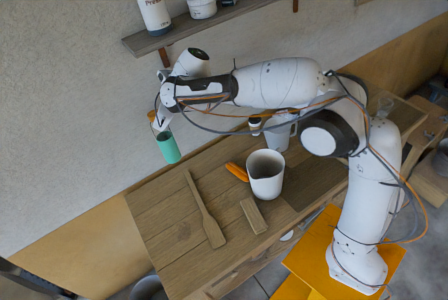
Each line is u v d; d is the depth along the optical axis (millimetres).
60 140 899
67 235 1172
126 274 1638
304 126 481
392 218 572
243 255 912
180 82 641
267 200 1045
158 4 706
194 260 928
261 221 944
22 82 722
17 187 900
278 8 1075
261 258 1524
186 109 698
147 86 968
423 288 1398
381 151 477
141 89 962
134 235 1447
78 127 911
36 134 836
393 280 1471
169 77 670
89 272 1421
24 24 639
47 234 1101
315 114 469
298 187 1062
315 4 1169
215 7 802
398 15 1603
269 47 1179
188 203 1097
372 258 800
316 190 1038
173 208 1093
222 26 988
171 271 913
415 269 1482
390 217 619
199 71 722
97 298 1624
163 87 668
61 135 891
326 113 460
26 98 754
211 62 1060
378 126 480
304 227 1581
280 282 1596
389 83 2121
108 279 1563
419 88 2592
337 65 1552
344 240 610
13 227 982
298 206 1004
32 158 875
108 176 1113
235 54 1101
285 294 1532
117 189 1184
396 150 479
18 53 671
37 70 728
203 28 789
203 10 783
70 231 1168
